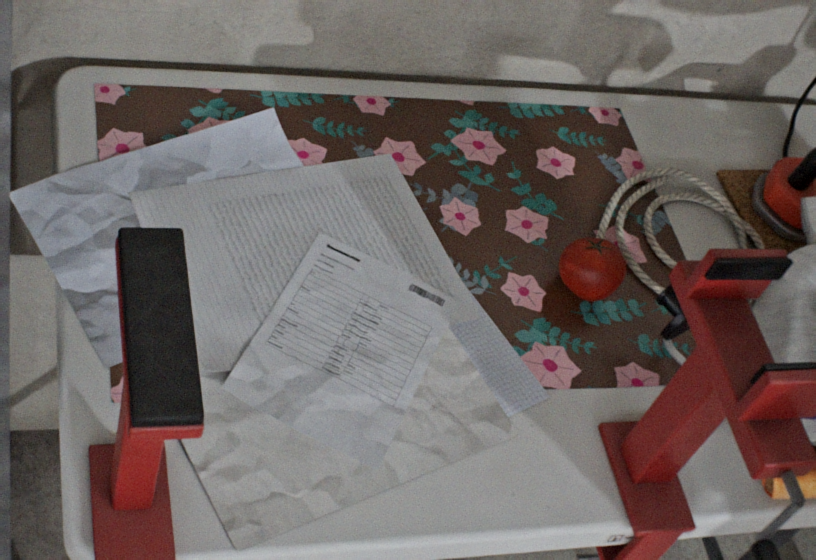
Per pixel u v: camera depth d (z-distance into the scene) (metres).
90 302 1.012
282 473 0.957
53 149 1.121
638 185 1.289
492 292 1.137
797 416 0.866
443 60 1.322
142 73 1.206
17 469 1.717
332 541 0.932
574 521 0.999
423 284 1.119
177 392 0.701
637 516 1.008
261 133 1.185
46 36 1.185
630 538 1.031
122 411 0.809
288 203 1.141
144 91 1.189
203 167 1.144
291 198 1.146
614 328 1.148
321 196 1.158
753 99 1.479
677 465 1.013
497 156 1.261
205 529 0.910
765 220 1.291
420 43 1.295
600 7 1.304
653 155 1.329
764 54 1.416
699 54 1.395
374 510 0.958
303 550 0.923
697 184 1.299
